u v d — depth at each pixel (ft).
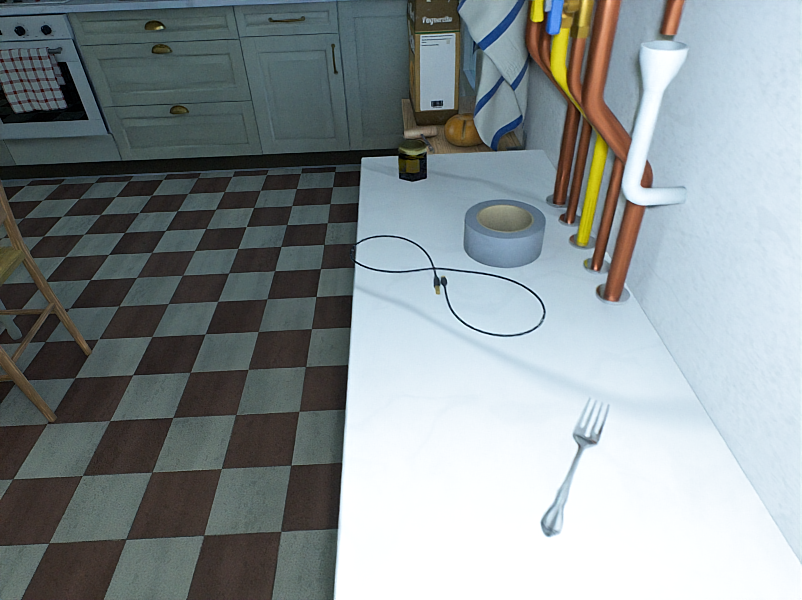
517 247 2.400
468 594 1.344
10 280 7.653
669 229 1.971
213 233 8.523
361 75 9.196
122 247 8.272
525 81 3.658
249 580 4.222
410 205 2.977
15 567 4.363
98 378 6.043
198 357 6.264
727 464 1.615
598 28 1.613
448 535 1.467
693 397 1.825
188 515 4.679
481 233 2.413
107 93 9.205
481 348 2.049
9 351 6.450
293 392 5.782
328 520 4.601
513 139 4.199
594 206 2.467
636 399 1.826
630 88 2.234
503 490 1.570
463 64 8.349
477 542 1.449
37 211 9.313
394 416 1.801
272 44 8.824
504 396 1.855
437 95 4.325
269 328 6.635
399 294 2.335
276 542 4.461
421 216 2.875
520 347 2.047
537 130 3.671
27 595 4.185
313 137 9.841
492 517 1.504
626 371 1.930
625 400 1.824
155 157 9.938
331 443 5.236
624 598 1.325
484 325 2.155
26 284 7.560
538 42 2.415
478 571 1.388
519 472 1.616
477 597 1.338
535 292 2.316
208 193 9.658
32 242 8.478
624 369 1.938
